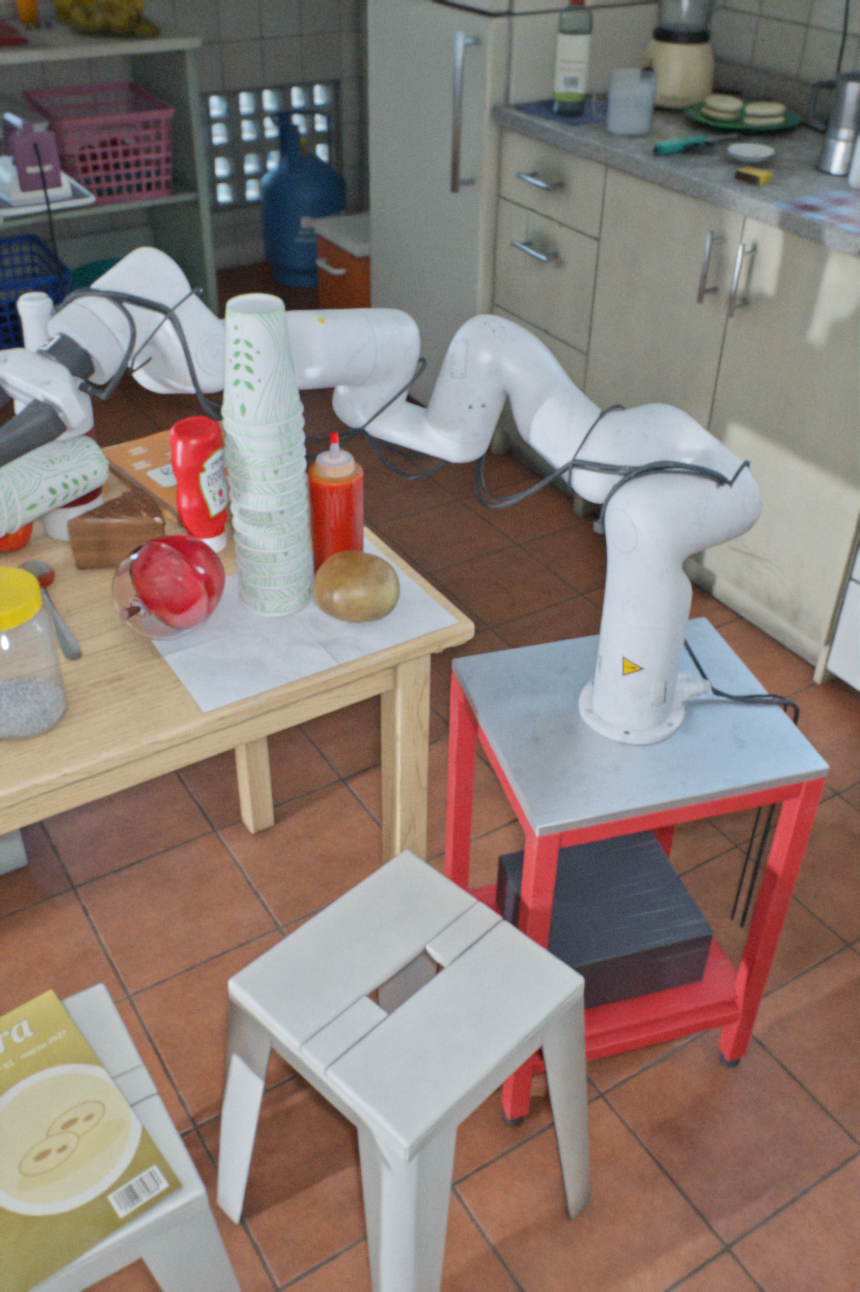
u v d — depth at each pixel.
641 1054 1.705
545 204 2.656
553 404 1.337
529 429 1.359
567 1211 1.516
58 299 4.064
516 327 1.378
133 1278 1.439
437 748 2.231
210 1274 1.130
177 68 3.511
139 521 1.324
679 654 1.346
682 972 1.599
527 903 1.348
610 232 2.501
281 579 1.262
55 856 1.992
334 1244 1.477
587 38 2.489
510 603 2.626
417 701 1.352
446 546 2.814
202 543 1.233
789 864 1.440
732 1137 1.603
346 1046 1.189
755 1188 1.546
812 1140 1.602
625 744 1.377
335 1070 1.166
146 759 1.193
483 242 2.858
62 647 1.228
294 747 2.226
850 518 2.183
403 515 2.928
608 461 1.285
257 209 4.288
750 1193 1.540
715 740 1.386
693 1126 1.615
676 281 2.379
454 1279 1.445
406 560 2.761
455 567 2.741
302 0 3.994
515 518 2.926
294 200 3.999
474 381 1.365
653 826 1.324
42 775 1.079
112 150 3.653
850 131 2.206
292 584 1.269
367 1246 1.475
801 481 2.257
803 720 2.318
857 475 2.138
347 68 4.200
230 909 1.907
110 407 3.388
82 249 4.005
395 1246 1.201
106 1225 1.033
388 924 1.315
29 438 1.087
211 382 1.196
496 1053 1.185
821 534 2.255
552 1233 1.493
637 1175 1.557
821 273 2.069
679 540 1.230
